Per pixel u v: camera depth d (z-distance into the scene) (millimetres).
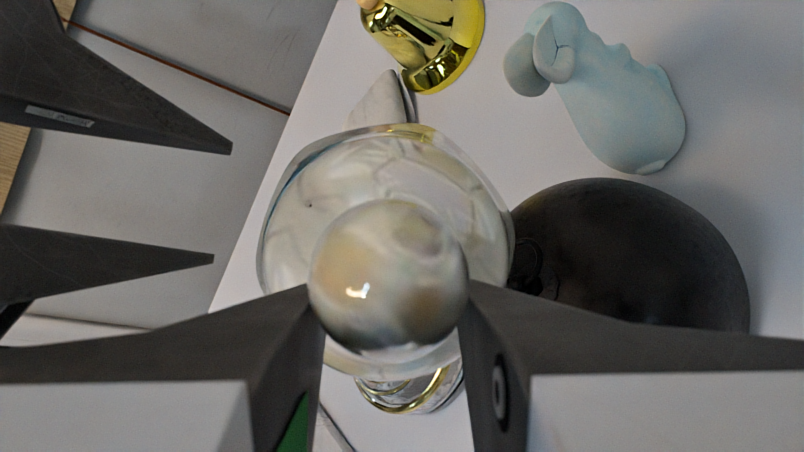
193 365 57
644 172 308
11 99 128
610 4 364
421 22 429
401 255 68
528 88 253
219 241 1191
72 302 1074
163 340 66
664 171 313
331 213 123
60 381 55
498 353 65
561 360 58
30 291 127
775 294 261
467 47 440
